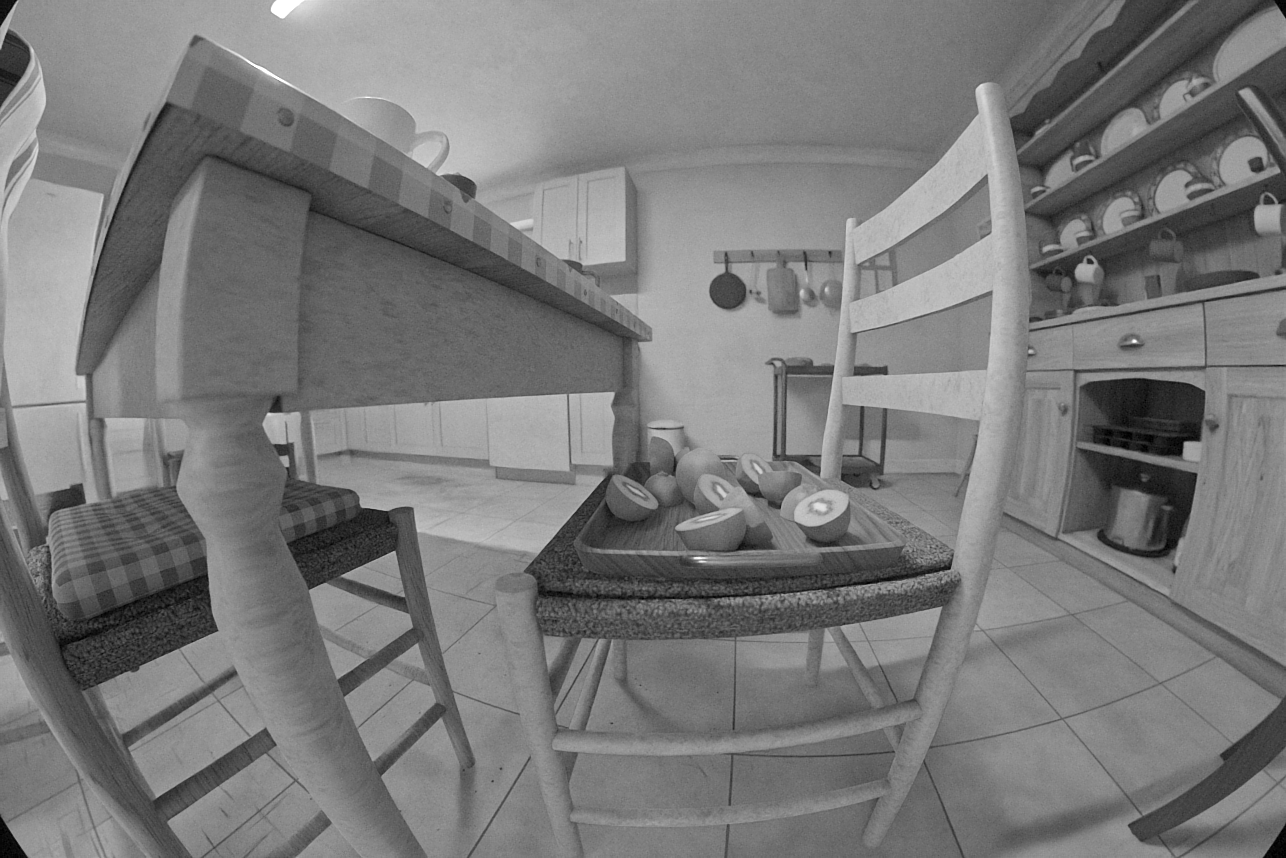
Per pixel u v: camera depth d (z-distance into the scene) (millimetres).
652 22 1225
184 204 87
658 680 679
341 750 143
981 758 346
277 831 212
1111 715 283
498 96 1668
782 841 313
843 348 559
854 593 242
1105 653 420
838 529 294
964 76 1174
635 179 2559
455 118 1793
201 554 184
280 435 2020
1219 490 295
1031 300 1192
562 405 2205
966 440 2111
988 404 233
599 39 1326
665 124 2060
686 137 2202
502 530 1526
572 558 313
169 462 604
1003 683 481
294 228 137
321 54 996
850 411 2388
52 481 547
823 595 243
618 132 2142
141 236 106
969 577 233
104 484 434
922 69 1235
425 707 545
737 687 645
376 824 145
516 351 411
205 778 112
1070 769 244
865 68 1349
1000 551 1024
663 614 243
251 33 687
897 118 1687
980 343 1916
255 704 116
